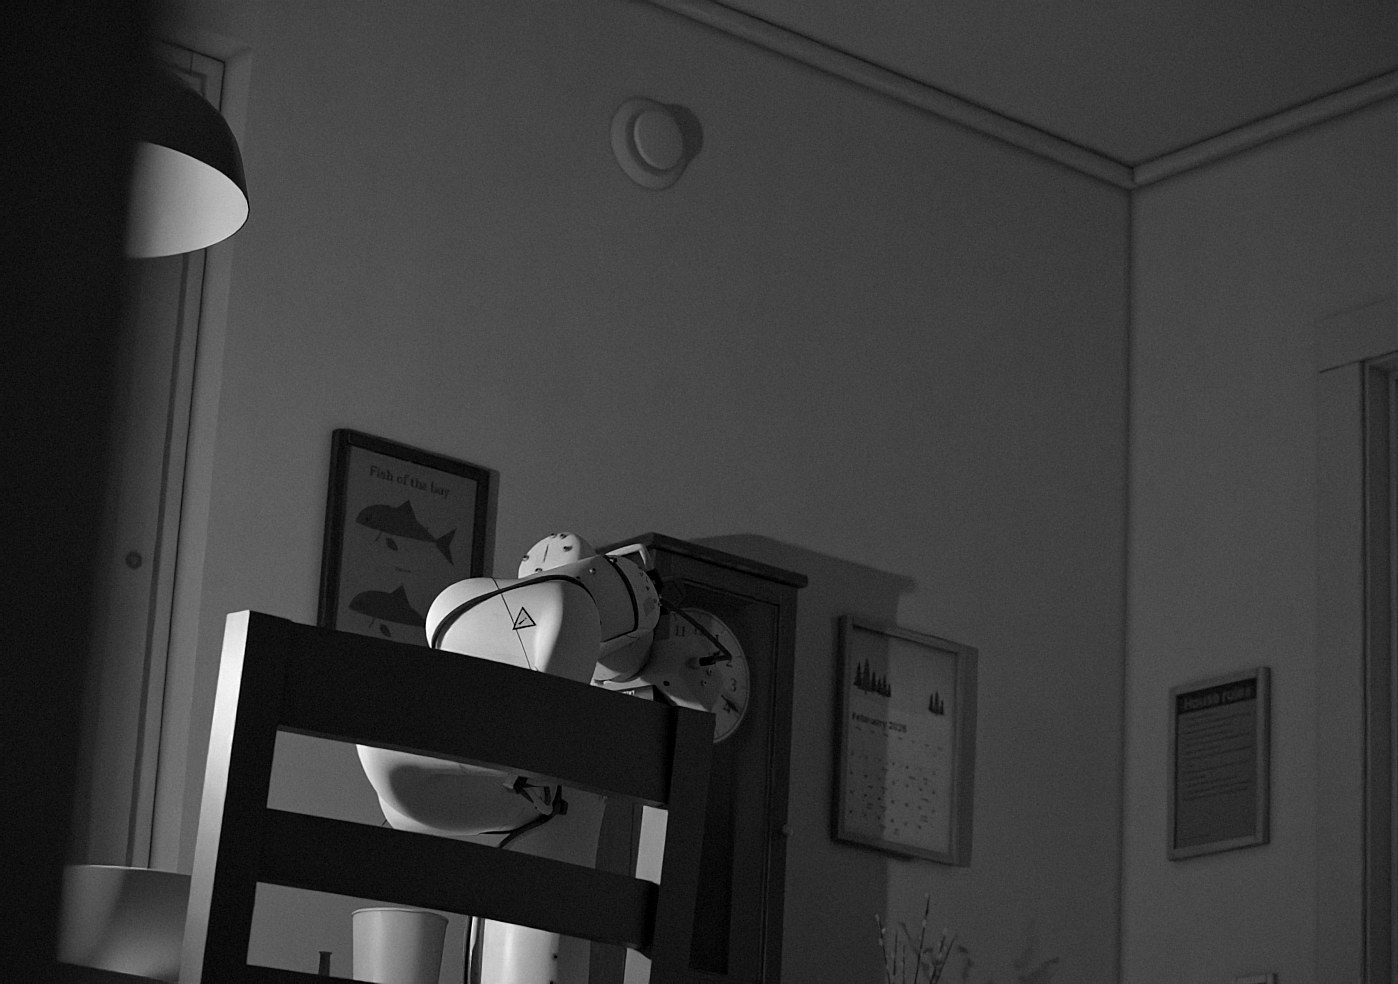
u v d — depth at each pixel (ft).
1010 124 18.242
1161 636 17.947
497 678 8.790
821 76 17.600
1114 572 18.184
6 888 0.644
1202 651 17.702
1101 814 17.776
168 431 15.065
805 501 16.960
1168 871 17.538
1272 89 17.748
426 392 15.697
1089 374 18.366
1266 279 17.937
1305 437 17.485
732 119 17.168
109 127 0.691
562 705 8.897
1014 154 18.351
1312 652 17.130
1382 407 17.275
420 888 8.600
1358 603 16.918
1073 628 17.916
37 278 0.674
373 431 15.476
